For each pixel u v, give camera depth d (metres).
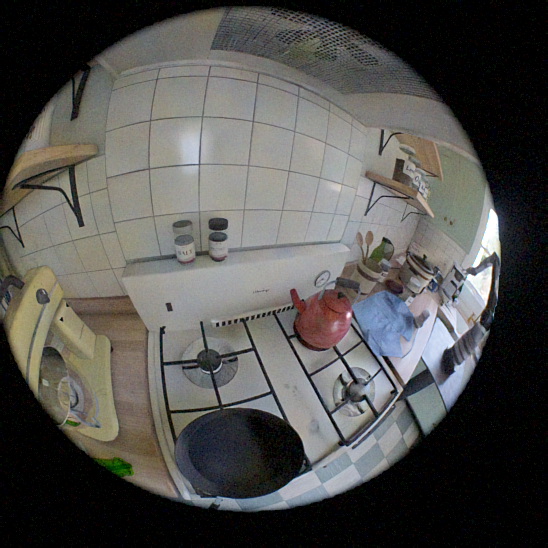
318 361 0.395
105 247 0.302
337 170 0.389
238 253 0.431
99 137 0.159
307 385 0.331
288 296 0.533
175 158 0.262
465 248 0.322
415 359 0.280
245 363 0.391
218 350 0.416
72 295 0.313
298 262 0.458
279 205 0.407
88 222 0.247
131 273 0.316
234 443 0.171
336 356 0.403
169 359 0.363
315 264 0.492
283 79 0.194
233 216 0.386
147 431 0.149
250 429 0.205
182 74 0.141
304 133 0.301
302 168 0.360
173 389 0.290
